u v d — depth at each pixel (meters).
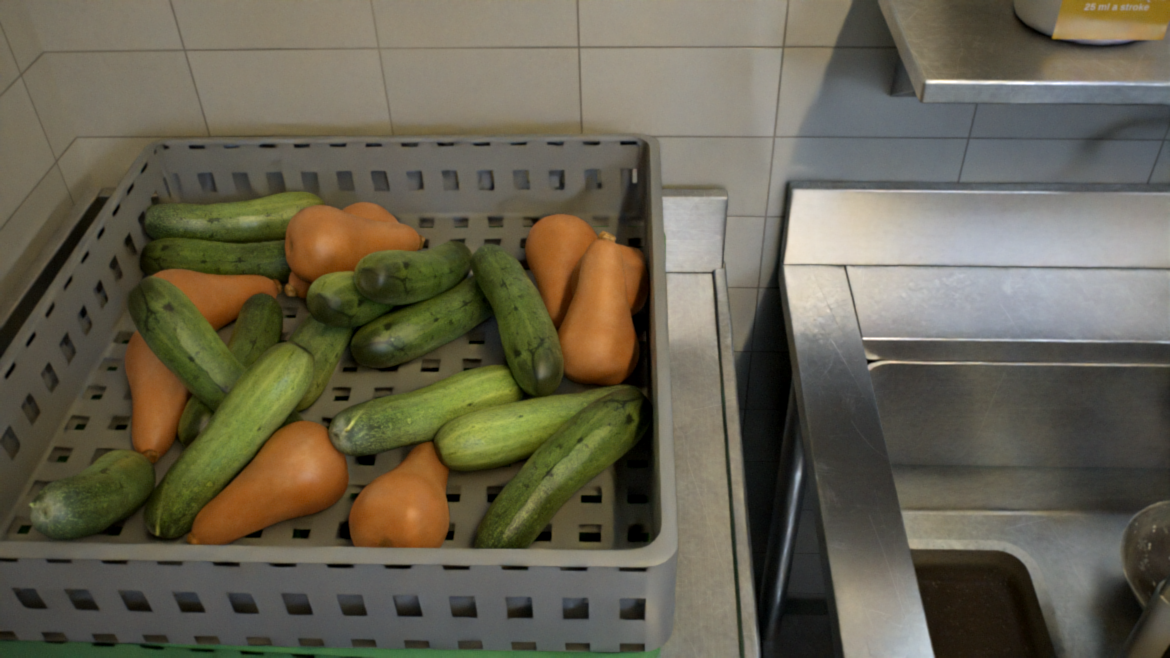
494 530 0.692
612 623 0.643
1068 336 1.040
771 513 1.457
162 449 0.784
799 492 1.302
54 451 0.819
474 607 0.657
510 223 1.026
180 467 0.724
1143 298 1.083
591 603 0.630
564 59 1.018
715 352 1.036
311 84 1.049
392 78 1.041
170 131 1.094
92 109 1.080
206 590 0.634
